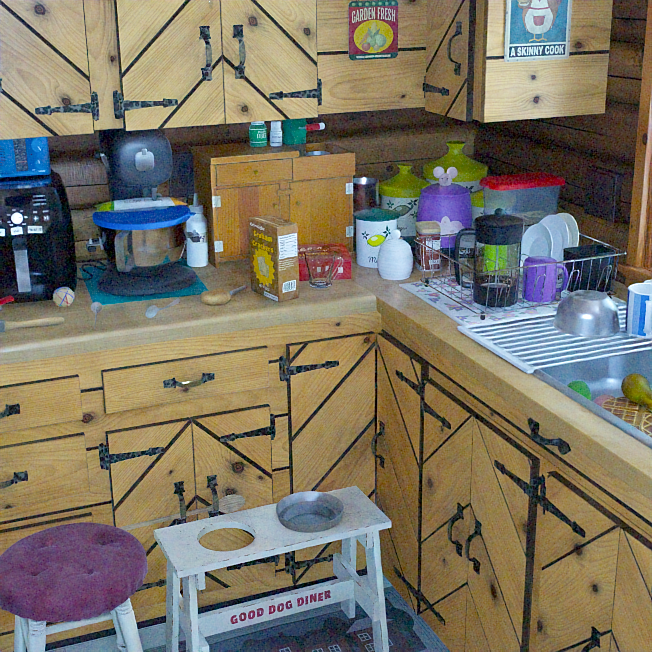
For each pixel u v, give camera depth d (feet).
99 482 8.641
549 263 8.306
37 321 8.299
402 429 8.887
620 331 7.979
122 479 8.627
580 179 9.614
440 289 9.105
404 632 9.483
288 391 8.999
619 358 8.573
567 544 6.748
